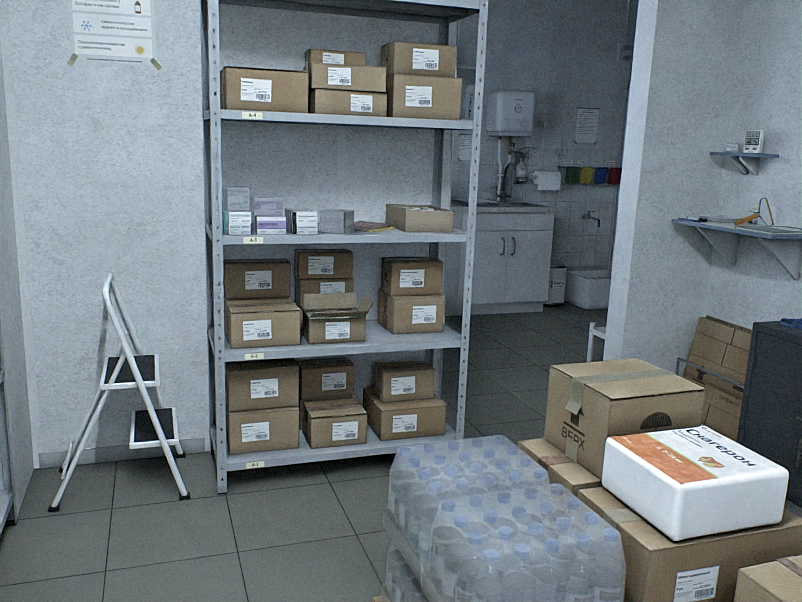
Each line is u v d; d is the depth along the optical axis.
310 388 3.019
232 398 2.760
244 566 2.272
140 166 2.767
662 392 1.709
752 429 2.996
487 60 5.865
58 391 2.846
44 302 2.760
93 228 2.760
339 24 2.889
